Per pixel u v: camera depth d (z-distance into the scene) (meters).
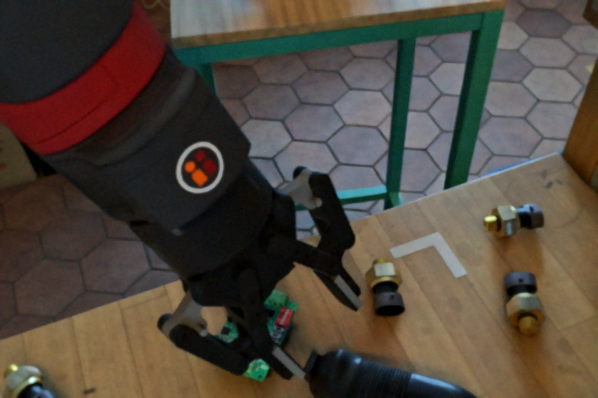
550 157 0.687
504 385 0.528
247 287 0.386
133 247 1.648
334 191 0.415
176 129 0.284
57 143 0.299
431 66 2.061
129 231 1.682
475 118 0.952
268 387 0.535
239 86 2.036
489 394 0.523
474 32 0.859
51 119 0.288
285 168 1.802
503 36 2.145
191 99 0.288
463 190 0.663
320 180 0.407
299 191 0.409
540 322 0.554
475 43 0.861
